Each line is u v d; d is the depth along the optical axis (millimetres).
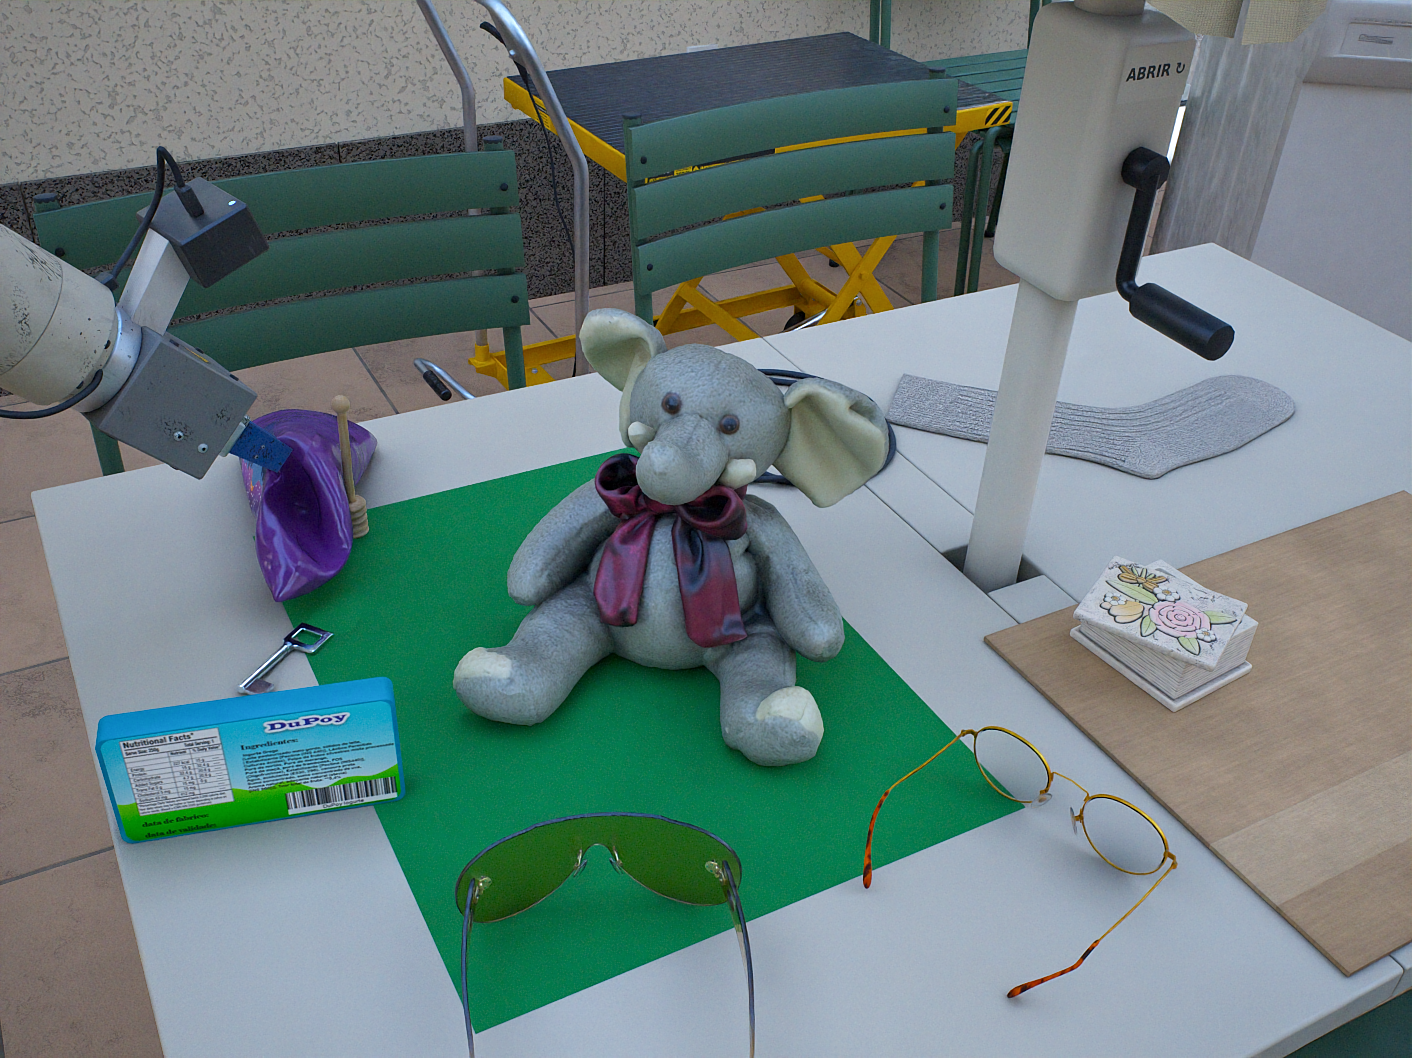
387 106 2631
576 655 826
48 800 1743
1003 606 934
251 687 827
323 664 855
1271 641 908
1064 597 945
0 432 2459
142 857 723
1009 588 951
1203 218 2466
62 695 1903
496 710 788
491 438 1086
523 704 788
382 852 733
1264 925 717
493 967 675
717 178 1583
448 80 2661
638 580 810
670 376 800
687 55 2376
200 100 2463
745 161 1603
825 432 842
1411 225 2123
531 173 2838
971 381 1198
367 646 871
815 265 3213
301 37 2488
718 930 699
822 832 757
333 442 939
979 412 1144
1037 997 674
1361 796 793
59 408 748
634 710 832
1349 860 752
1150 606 859
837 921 708
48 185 2406
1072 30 741
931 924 708
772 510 850
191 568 931
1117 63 723
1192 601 865
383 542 964
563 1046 641
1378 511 1045
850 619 915
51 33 2293
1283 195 2116
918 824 765
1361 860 752
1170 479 1078
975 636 906
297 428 922
